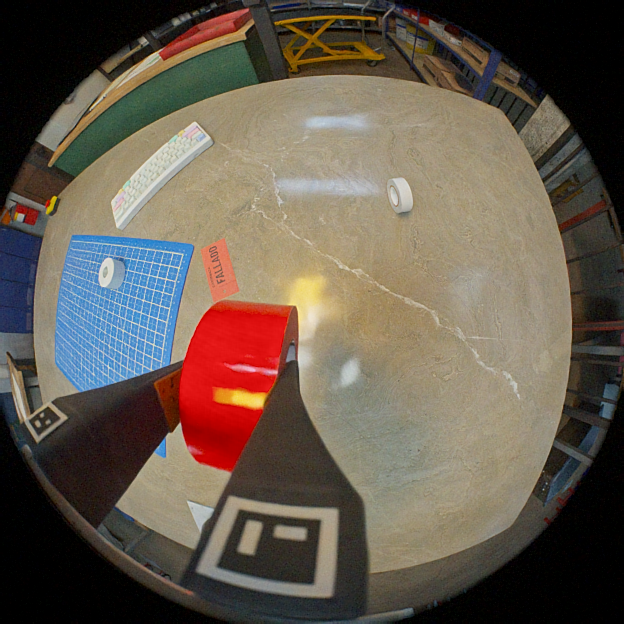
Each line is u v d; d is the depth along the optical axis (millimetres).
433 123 362
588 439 448
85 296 439
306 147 389
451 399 336
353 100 386
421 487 329
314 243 376
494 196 341
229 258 391
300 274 376
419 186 361
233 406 70
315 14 556
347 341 362
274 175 392
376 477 342
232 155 407
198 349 78
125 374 407
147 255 413
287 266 379
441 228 353
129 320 411
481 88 474
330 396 361
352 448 351
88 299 437
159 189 422
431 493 325
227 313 91
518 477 291
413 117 368
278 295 378
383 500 336
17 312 1014
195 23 661
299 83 406
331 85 395
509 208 335
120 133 501
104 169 477
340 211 374
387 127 374
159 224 417
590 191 776
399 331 354
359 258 367
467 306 342
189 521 377
